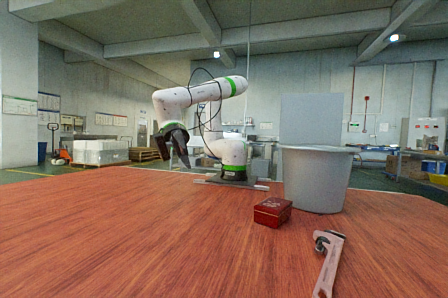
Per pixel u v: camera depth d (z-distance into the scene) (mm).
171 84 10835
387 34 4243
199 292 316
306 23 4771
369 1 4135
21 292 305
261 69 6962
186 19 5000
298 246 461
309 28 4755
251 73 7070
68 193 794
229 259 404
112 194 800
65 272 351
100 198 747
